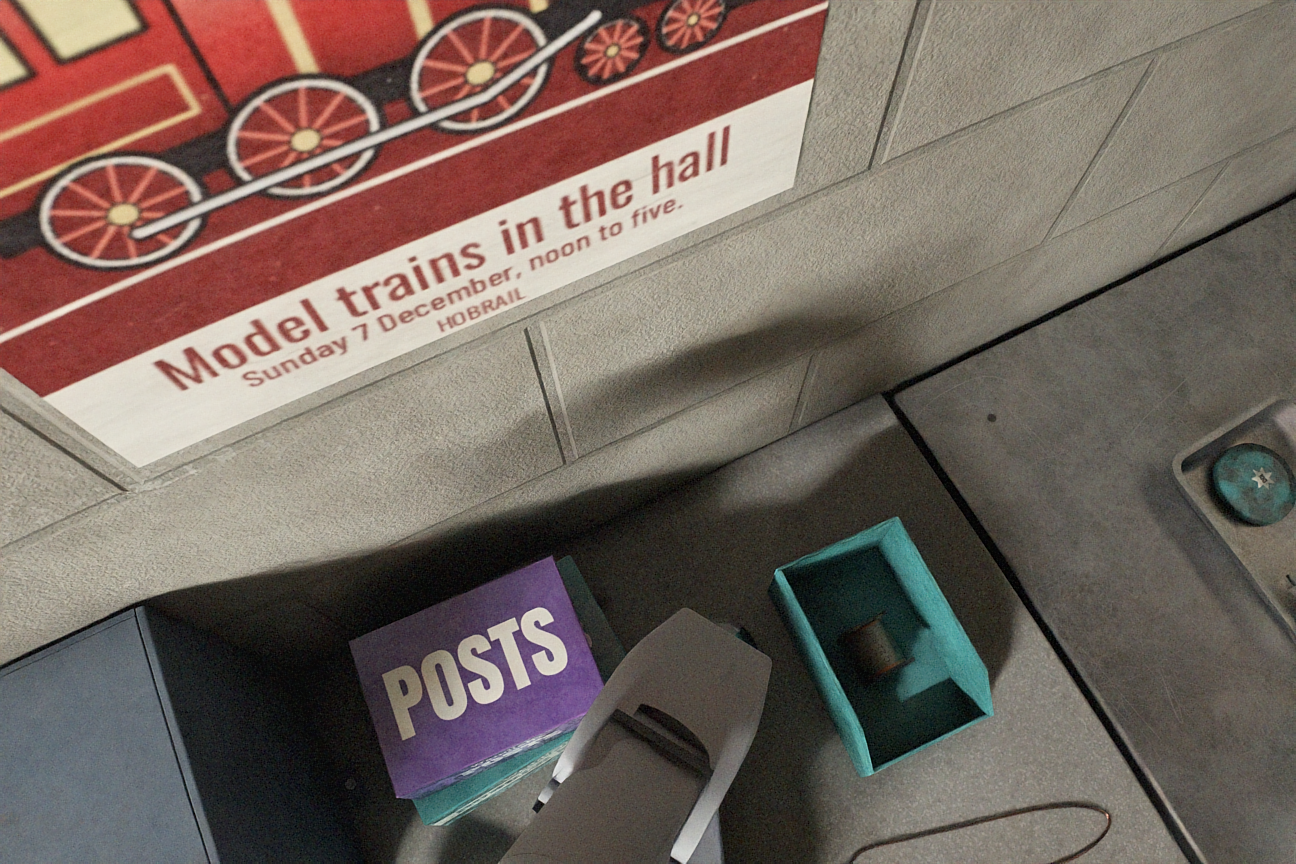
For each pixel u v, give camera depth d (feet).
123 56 0.814
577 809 1.385
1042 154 1.901
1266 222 2.992
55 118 0.831
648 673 1.636
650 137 1.262
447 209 1.196
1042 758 2.343
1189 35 1.747
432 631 2.075
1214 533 2.537
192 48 0.842
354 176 1.075
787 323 2.031
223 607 1.927
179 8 0.802
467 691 2.021
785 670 2.443
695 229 1.528
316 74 0.933
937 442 2.697
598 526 2.613
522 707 2.005
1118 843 2.256
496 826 2.303
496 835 2.294
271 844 1.772
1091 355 2.803
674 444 2.350
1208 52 1.848
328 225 1.122
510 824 2.304
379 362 1.419
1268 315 2.850
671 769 1.522
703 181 1.409
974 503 2.620
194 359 1.215
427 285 1.311
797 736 2.377
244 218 1.050
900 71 1.417
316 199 1.077
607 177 1.292
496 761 2.074
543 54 1.051
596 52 1.085
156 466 1.391
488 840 2.290
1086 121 1.864
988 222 2.072
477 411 1.713
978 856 2.254
